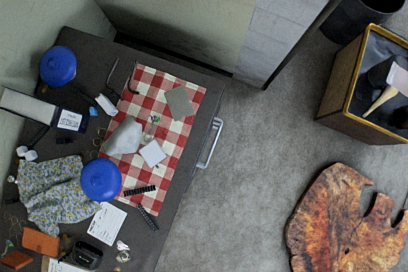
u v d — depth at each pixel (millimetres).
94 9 1564
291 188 2026
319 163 2032
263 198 2024
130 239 1273
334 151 2035
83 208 1274
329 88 1928
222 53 1657
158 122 1292
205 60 1902
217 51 1656
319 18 1035
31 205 1278
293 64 2059
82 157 1271
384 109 1561
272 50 1358
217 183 2029
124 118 1293
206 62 1936
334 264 1954
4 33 976
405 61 1338
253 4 1029
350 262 1954
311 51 2063
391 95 1516
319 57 2061
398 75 1328
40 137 1284
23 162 1276
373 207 1969
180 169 1285
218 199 2024
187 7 1248
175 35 1648
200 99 1296
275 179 2029
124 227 1276
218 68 1958
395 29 2071
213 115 1331
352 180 1977
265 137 2040
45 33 1233
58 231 1266
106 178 1134
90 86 1300
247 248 2011
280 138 2040
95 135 1291
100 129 1292
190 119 1292
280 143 2038
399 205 2018
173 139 1289
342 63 1826
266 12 1049
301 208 1970
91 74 1302
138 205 1262
